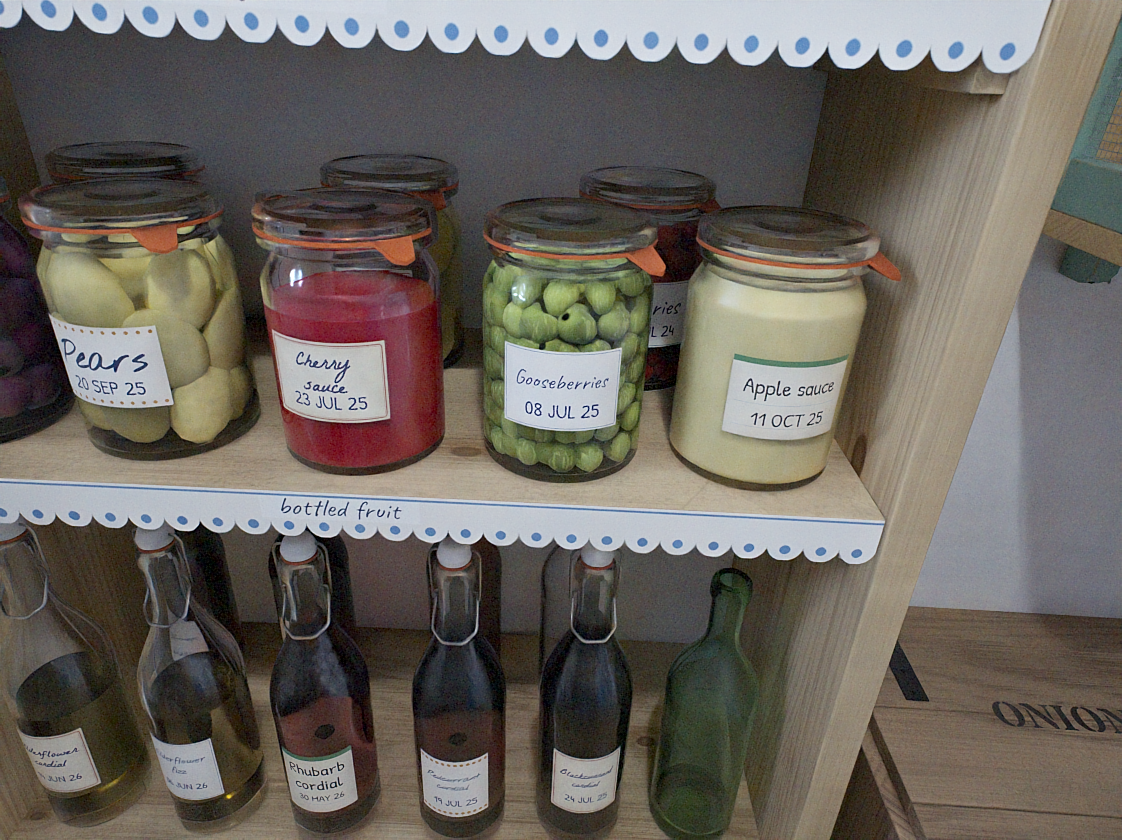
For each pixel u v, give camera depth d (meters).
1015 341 0.704
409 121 0.627
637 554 0.840
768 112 0.616
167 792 0.701
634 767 0.741
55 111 0.633
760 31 0.325
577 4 0.322
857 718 0.522
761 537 0.455
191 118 0.632
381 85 0.615
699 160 0.636
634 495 0.460
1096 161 0.569
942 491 0.431
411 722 0.779
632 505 0.450
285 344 0.428
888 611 0.475
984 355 0.390
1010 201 0.353
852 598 0.495
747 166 0.637
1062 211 0.591
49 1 0.329
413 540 0.841
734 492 0.467
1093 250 0.554
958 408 0.405
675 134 0.626
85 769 0.636
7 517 0.466
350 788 0.630
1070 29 0.319
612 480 0.474
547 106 0.618
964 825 0.597
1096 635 0.825
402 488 0.457
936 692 0.716
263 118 0.630
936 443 0.416
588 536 0.459
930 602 0.858
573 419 0.440
